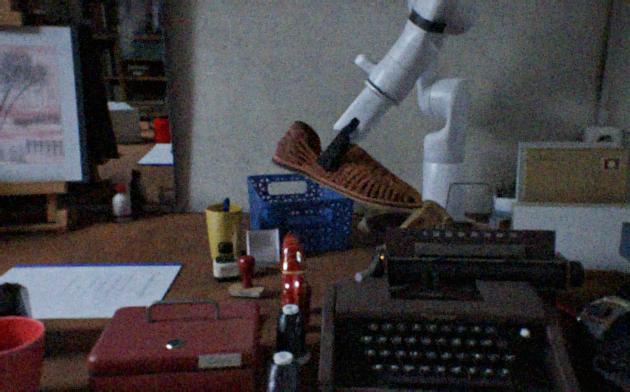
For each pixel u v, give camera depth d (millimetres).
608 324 883
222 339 831
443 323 879
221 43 1598
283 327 905
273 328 1026
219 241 1307
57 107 1522
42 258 1352
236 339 831
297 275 981
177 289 1183
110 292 1165
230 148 1660
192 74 1617
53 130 1525
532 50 1592
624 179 1151
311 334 1006
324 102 1628
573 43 1588
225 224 1296
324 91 1622
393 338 855
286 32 1589
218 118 1642
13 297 933
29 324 843
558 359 833
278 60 1605
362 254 1365
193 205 1697
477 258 1028
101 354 799
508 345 882
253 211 1495
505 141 1645
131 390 803
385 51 1597
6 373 767
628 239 1018
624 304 929
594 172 1153
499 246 1018
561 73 1604
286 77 1615
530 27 1580
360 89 1619
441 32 1119
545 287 977
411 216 1267
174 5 1579
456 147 1503
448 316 874
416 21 1112
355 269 1279
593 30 1580
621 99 1618
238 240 1325
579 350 907
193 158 1667
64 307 1106
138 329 862
